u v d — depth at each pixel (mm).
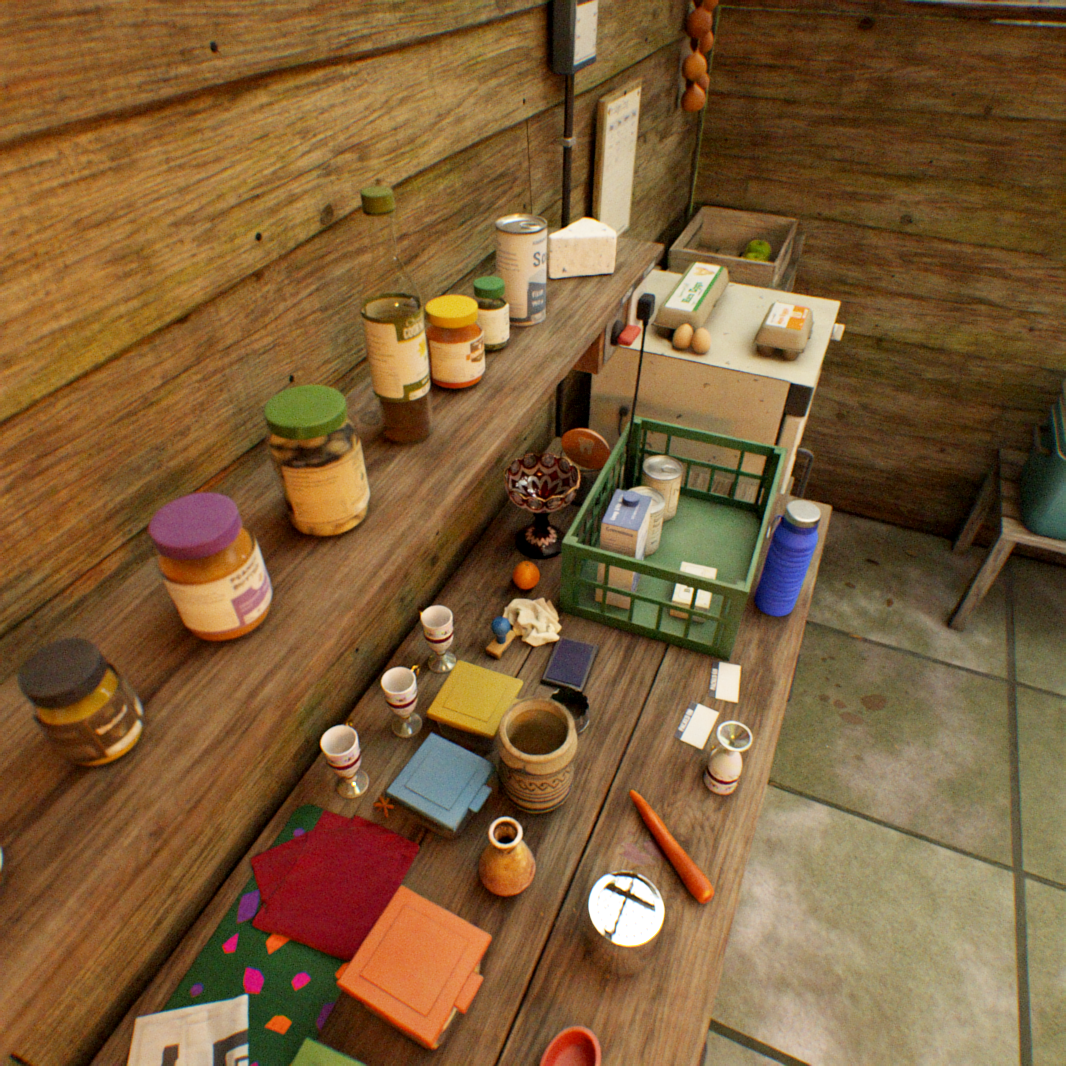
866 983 1646
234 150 703
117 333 637
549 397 1714
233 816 1002
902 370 2472
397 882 968
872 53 1990
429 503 773
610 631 1297
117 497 686
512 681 1136
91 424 645
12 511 598
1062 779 2013
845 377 2573
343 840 1006
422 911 861
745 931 1730
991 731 2129
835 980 1651
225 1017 852
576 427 1970
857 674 2285
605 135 1486
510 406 911
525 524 1508
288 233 793
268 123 733
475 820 1039
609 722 1158
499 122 1141
